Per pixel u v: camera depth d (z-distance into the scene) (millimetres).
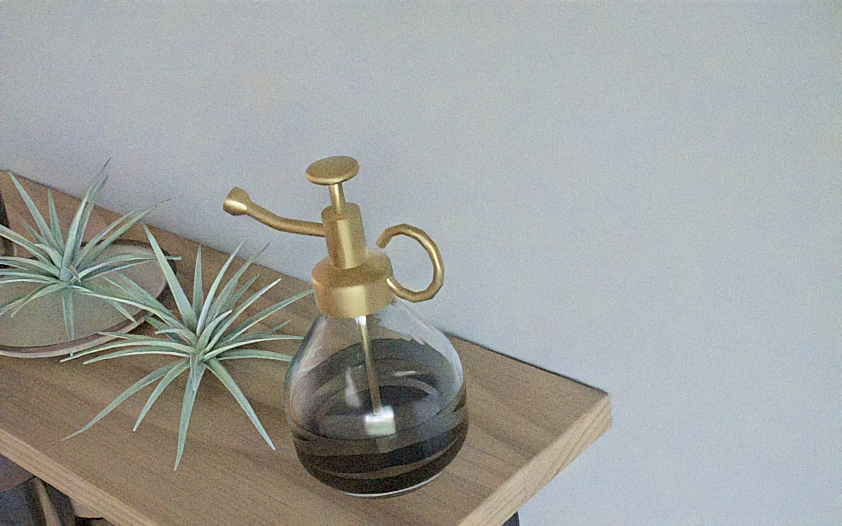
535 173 585
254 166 733
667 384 587
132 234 828
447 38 585
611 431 627
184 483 598
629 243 565
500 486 565
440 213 642
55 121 868
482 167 607
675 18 497
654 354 584
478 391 628
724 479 589
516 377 634
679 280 554
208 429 632
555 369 635
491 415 610
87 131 845
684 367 575
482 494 562
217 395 657
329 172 522
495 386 630
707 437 584
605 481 646
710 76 498
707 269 541
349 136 663
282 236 745
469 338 670
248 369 673
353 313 540
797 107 478
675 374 581
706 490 600
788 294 519
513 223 609
